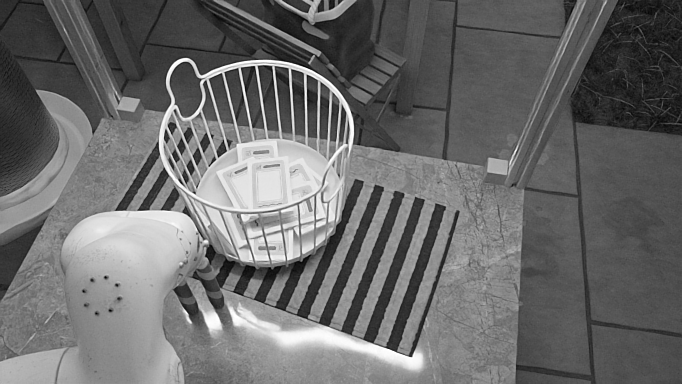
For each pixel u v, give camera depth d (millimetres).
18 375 458
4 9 2499
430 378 961
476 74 2314
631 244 1911
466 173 1181
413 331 999
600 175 2057
